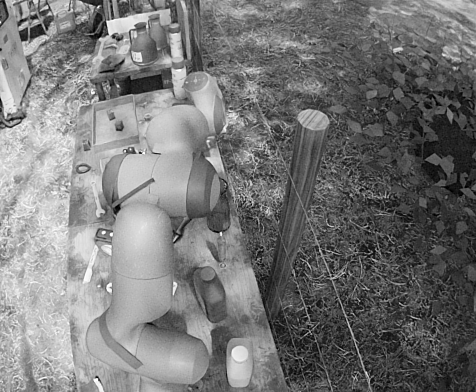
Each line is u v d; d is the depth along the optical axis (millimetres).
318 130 822
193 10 2703
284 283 1475
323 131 828
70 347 1714
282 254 1277
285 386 897
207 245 1178
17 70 2893
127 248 538
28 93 3203
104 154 1432
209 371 925
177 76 1543
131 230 535
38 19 3912
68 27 4042
